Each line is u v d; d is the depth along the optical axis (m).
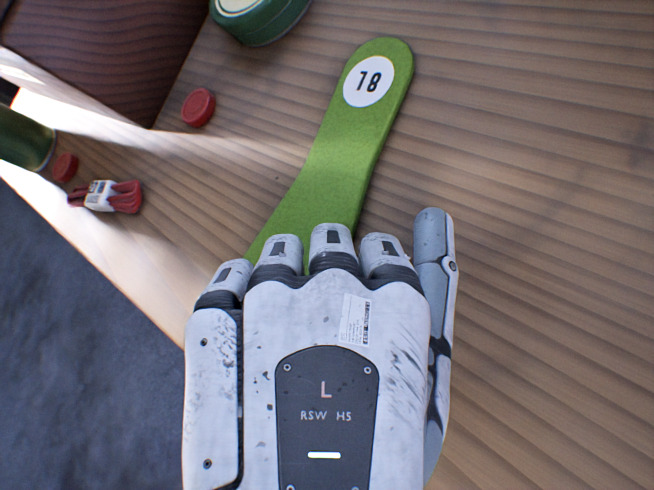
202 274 0.318
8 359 2.107
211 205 0.334
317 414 0.126
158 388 1.522
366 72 0.281
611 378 0.177
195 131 0.371
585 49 0.219
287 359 0.134
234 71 0.366
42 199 0.485
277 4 0.319
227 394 0.130
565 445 0.178
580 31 0.223
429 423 0.136
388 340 0.139
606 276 0.187
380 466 0.120
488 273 0.213
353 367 0.133
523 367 0.194
